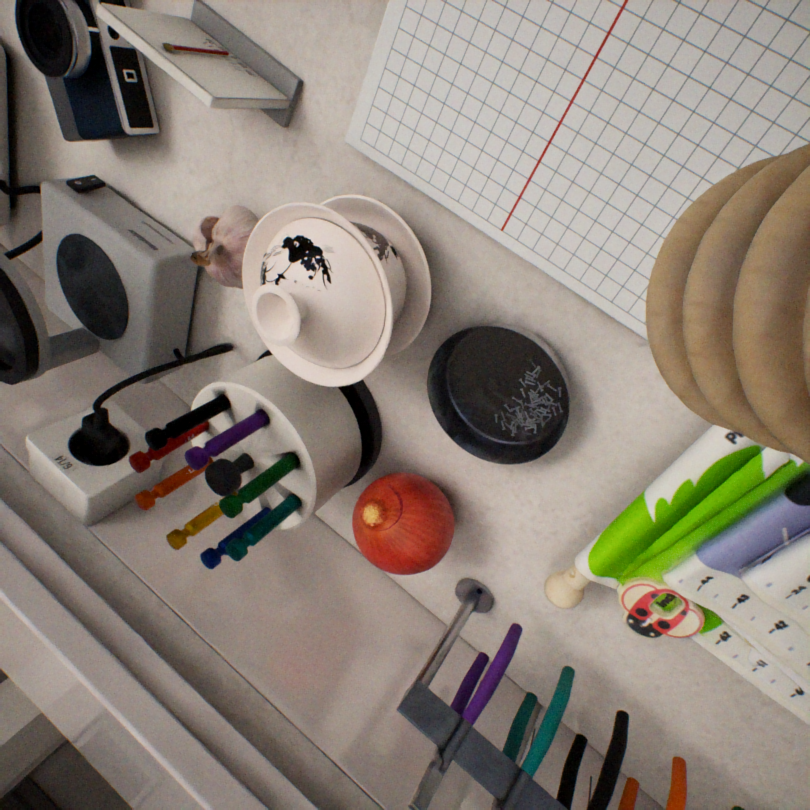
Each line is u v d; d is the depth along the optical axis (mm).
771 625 319
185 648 381
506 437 363
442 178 306
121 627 363
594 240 280
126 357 460
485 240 321
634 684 399
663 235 264
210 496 473
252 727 364
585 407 332
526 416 348
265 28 334
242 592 425
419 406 393
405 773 381
